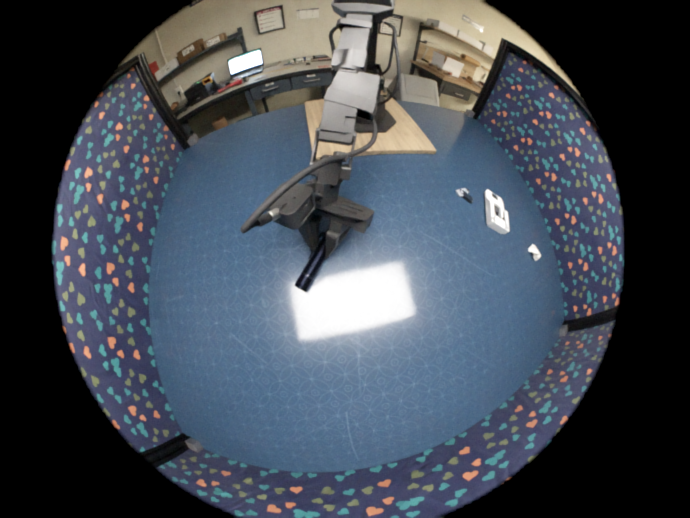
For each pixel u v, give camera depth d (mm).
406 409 242
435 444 191
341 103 175
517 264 335
